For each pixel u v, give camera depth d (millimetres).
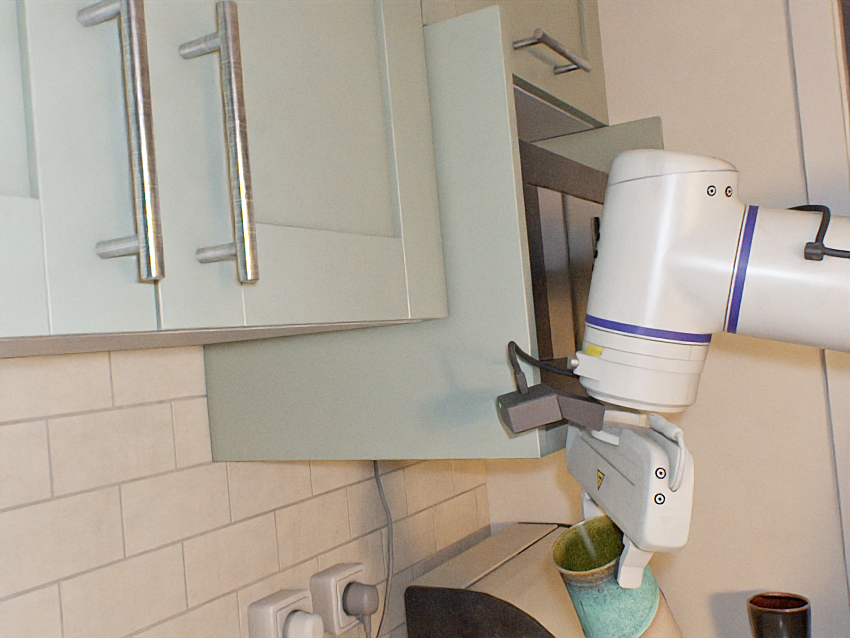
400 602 1253
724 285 617
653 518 599
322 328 731
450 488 1413
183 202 515
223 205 545
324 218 651
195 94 532
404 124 753
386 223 727
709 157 630
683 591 1357
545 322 826
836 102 1223
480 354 779
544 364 725
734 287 614
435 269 778
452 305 793
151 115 442
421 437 812
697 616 1347
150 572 866
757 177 1290
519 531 1400
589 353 672
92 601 804
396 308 714
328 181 660
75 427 806
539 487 1479
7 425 747
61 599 777
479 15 773
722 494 1324
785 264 600
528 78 1019
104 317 458
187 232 516
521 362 758
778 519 1284
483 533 1499
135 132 437
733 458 1315
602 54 1287
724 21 1310
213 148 542
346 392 856
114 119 476
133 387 869
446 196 794
